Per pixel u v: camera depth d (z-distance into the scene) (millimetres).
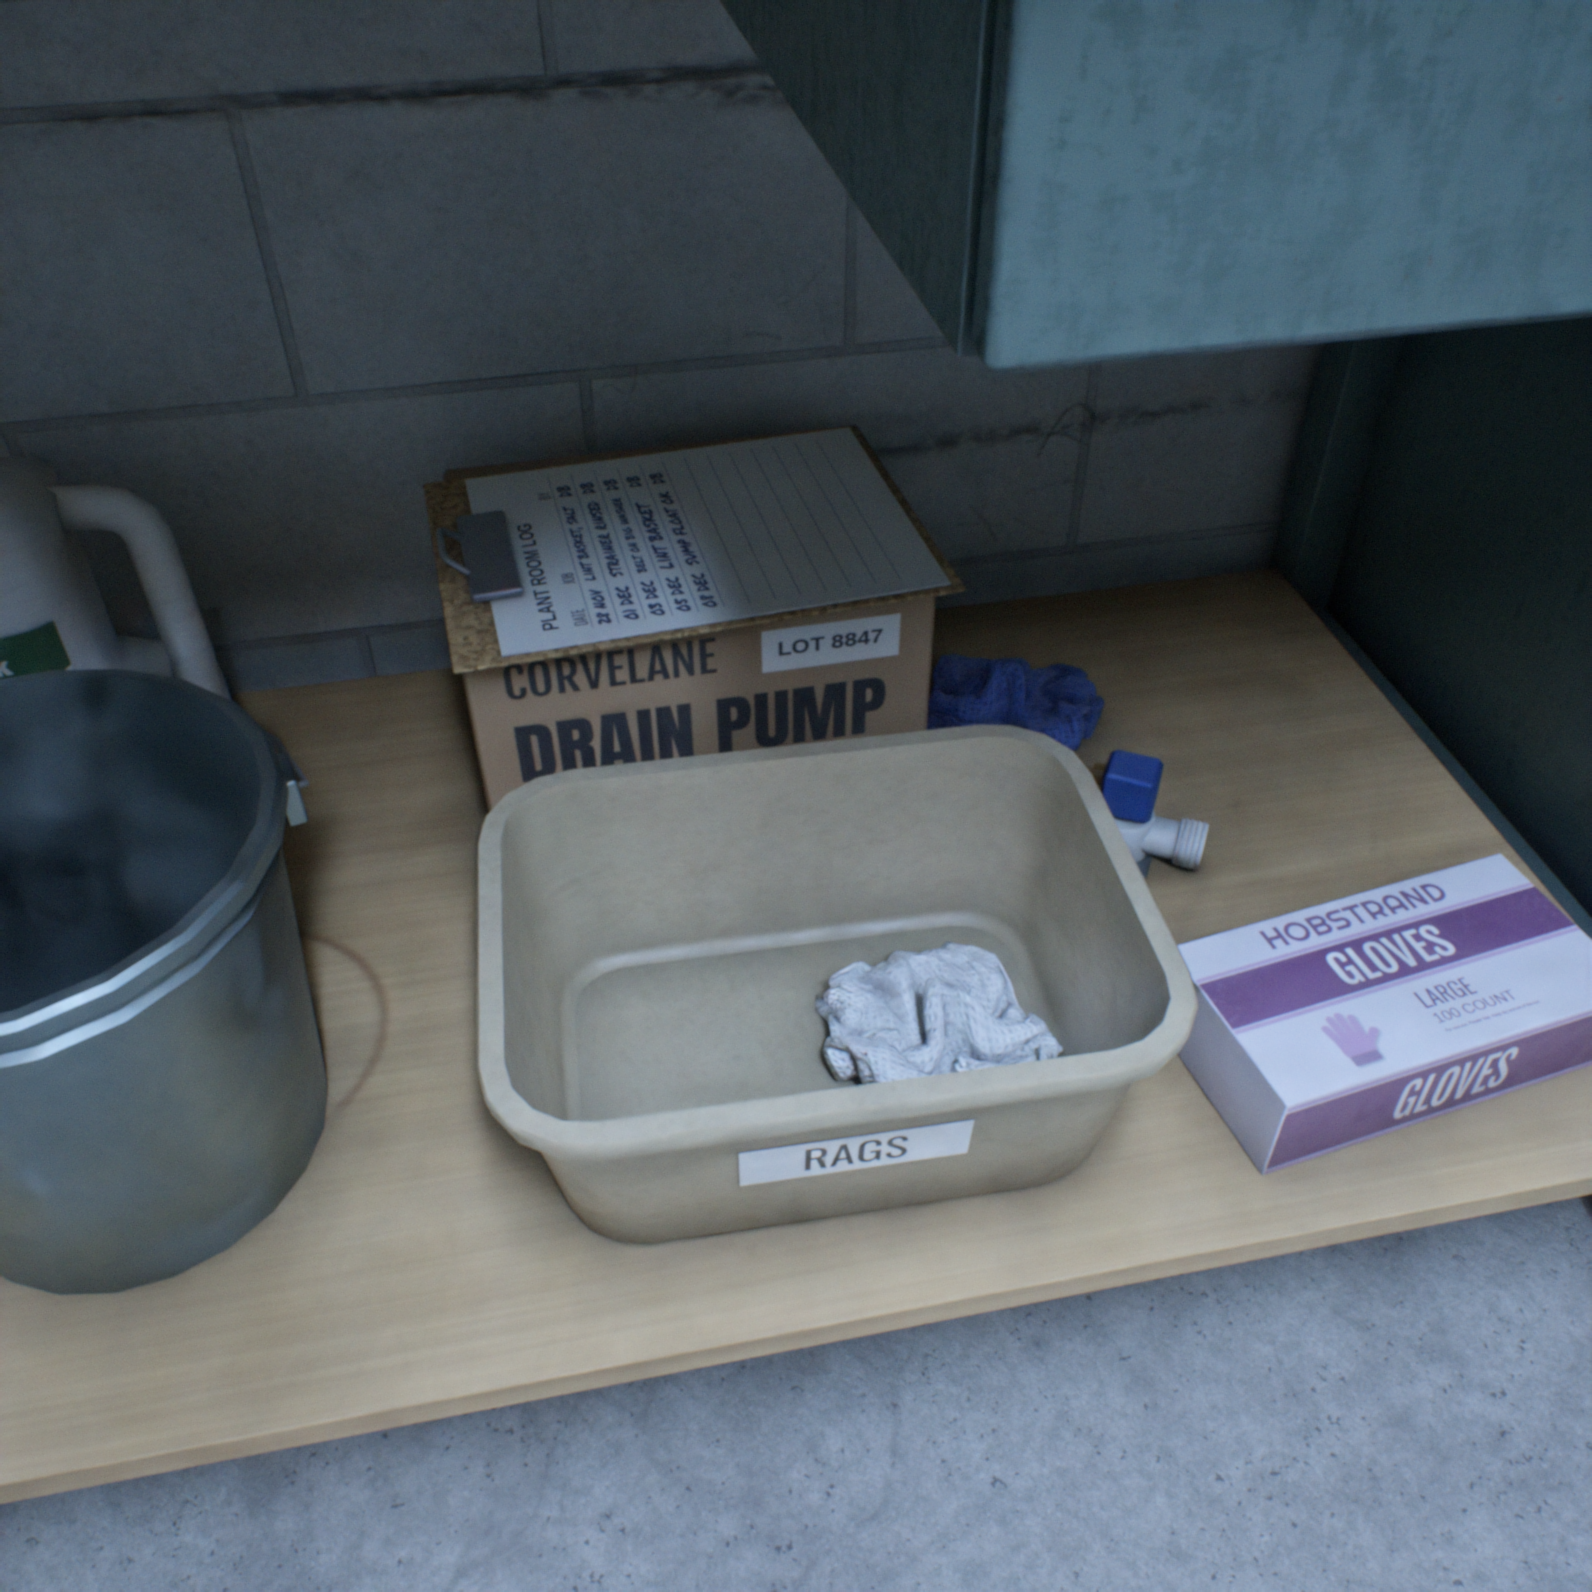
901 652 937
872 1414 893
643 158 983
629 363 1076
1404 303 396
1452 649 1115
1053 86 339
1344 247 381
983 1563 827
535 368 1064
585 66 939
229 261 973
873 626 919
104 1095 653
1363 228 379
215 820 812
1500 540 1041
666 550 929
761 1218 773
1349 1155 821
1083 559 1277
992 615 1232
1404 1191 803
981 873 940
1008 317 375
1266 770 1076
